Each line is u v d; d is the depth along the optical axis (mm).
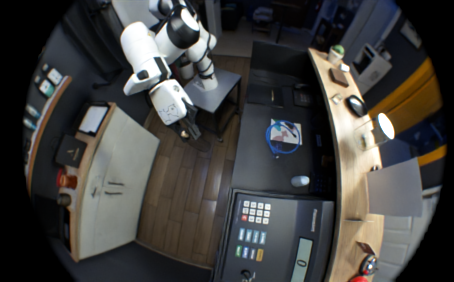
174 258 863
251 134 626
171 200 1163
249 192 421
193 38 253
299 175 546
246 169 559
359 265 184
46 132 299
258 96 692
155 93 268
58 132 401
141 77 206
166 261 780
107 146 648
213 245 1001
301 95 703
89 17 222
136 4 576
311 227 282
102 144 604
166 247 961
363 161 326
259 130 635
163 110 291
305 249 260
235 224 359
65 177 344
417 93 496
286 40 2468
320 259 222
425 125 747
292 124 642
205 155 1360
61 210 317
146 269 578
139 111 1294
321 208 285
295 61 694
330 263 219
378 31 978
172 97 266
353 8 1014
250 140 613
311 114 681
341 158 332
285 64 737
